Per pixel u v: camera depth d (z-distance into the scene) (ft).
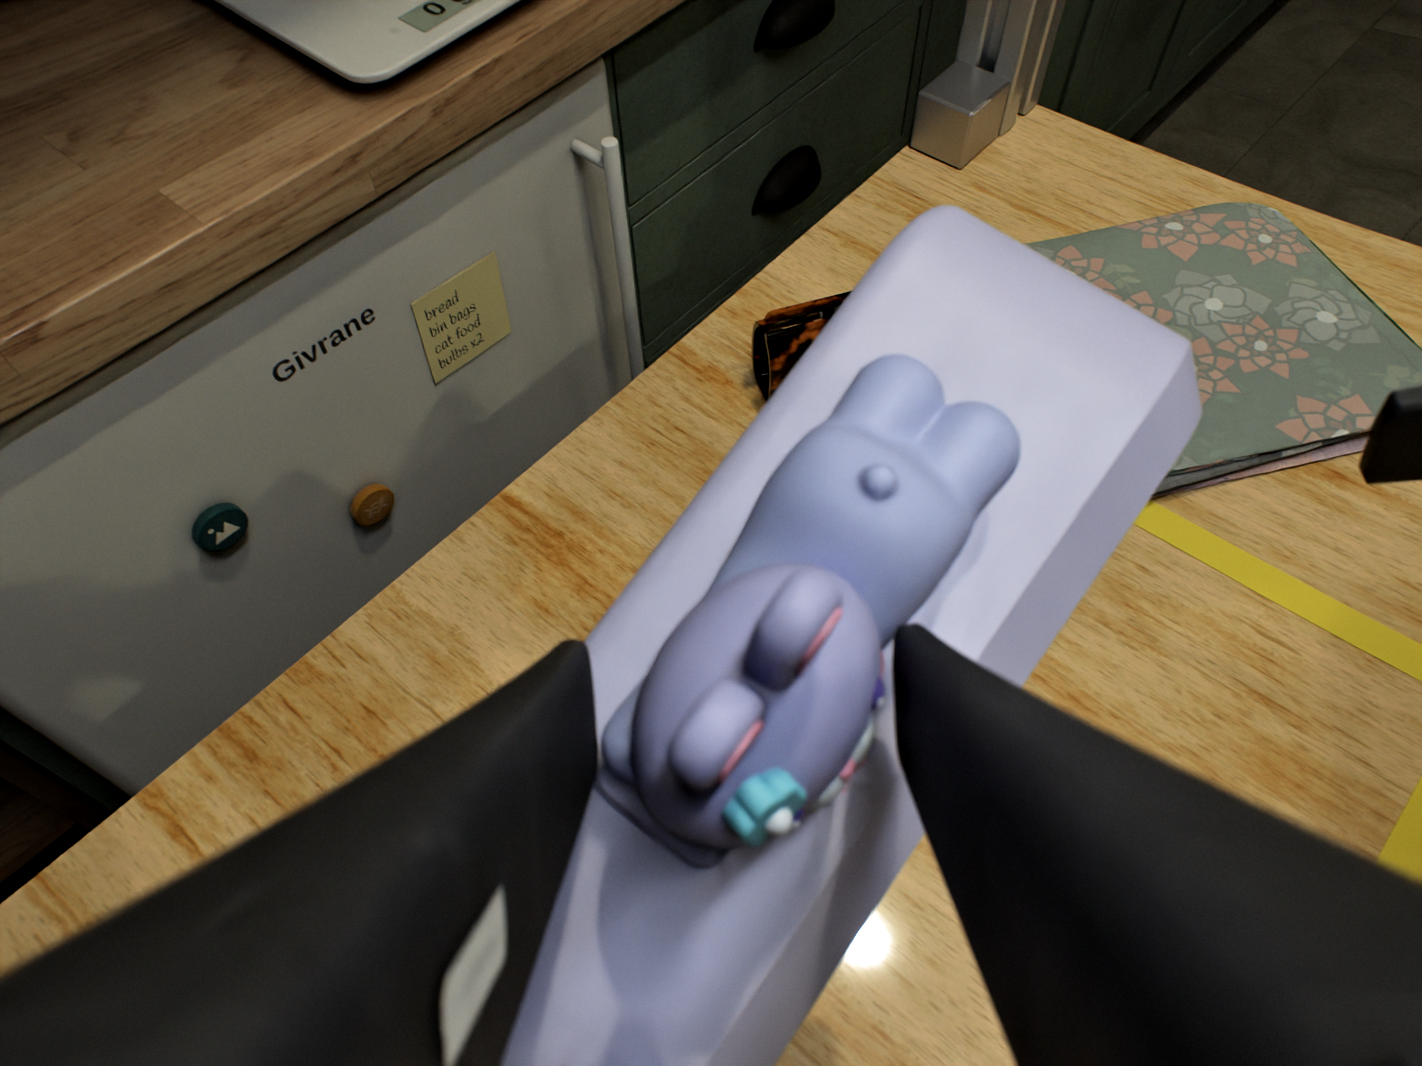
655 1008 0.360
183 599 2.305
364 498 2.512
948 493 0.348
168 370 1.965
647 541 1.517
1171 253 1.738
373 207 2.122
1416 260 1.779
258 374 2.123
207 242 1.825
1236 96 6.787
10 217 1.831
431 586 1.486
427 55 2.007
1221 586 1.439
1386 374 1.569
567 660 0.322
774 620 0.257
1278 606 1.419
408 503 2.707
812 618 0.255
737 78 2.929
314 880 0.164
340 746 1.352
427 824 0.192
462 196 2.277
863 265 1.836
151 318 1.824
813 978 0.374
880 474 0.326
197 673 2.467
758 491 0.406
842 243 1.871
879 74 3.514
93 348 1.776
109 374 1.887
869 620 0.316
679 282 3.261
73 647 2.156
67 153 1.930
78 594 2.093
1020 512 0.398
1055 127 2.032
